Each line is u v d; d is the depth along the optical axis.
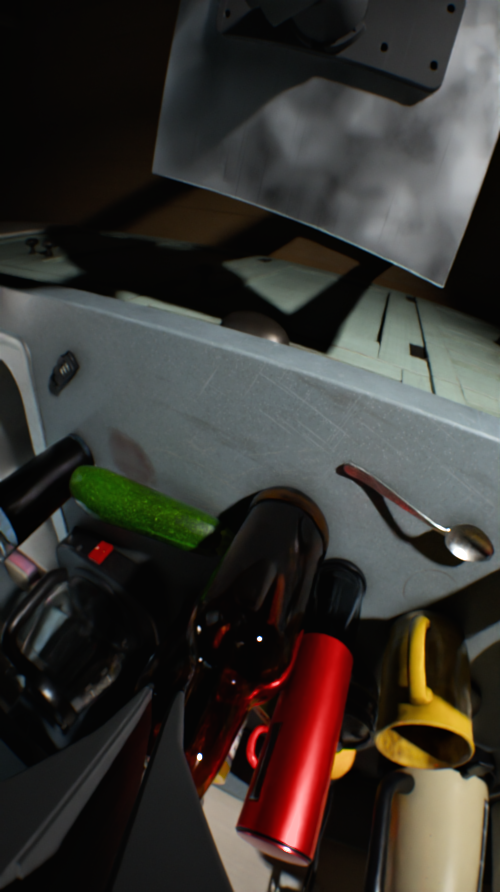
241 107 0.253
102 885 0.052
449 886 0.247
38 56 1.053
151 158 1.108
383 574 0.295
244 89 0.246
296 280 0.800
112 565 0.407
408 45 0.190
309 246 1.064
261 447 0.286
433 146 0.221
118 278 0.551
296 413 0.262
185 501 0.347
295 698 0.205
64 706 0.315
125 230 1.259
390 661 0.273
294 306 0.585
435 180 0.230
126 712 0.081
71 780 0.052
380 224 0.258
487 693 0.314
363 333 0.523
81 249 0.771
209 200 1.108
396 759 0.246
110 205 1.236
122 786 0.070
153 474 0.348
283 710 0.202
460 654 0.255
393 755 0.248
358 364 0.384
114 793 0.065
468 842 0.280
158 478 0.348
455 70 0.193
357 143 0.239
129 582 0.397
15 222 1.249
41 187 1.310
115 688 0.444
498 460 0.221
